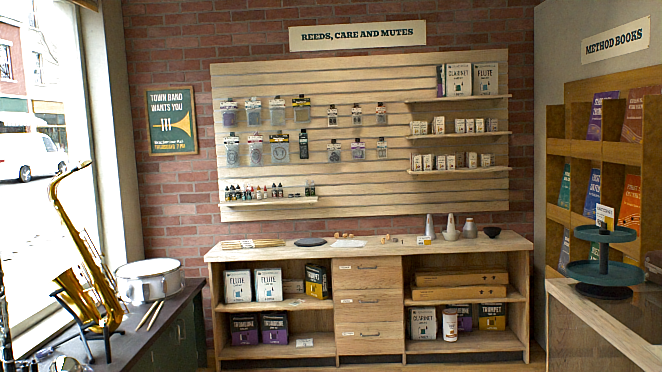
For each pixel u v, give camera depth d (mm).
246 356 3194
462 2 3257
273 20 3306
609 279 1549
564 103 2830
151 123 3399
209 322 3562
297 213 3431
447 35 3286
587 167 2552
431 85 3304
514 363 3162
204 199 3459
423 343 3261
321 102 3337
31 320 2474
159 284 2833
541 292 3328
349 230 3456
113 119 3137
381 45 3301
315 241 3265
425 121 3227
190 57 3348
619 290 1621
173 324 2721
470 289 3131
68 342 2323
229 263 3481
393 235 3415
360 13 3285
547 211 2883
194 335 3070
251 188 3387
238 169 3406
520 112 3331
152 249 3512
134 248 3362
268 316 3334
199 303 3251
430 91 3309
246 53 3334
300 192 3413
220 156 3415
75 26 3018
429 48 3299
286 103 3344
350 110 3338
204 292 3537
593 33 2495
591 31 2514
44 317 2579
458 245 3059
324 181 3399
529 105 3322
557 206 2744
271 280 3247
